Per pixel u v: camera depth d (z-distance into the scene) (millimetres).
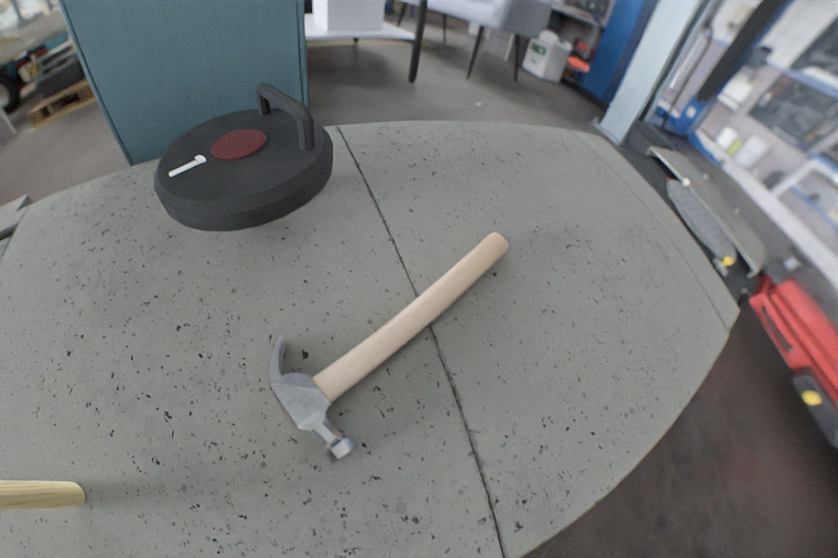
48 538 127
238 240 353
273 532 176
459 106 1033
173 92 508
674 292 295
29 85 3797
